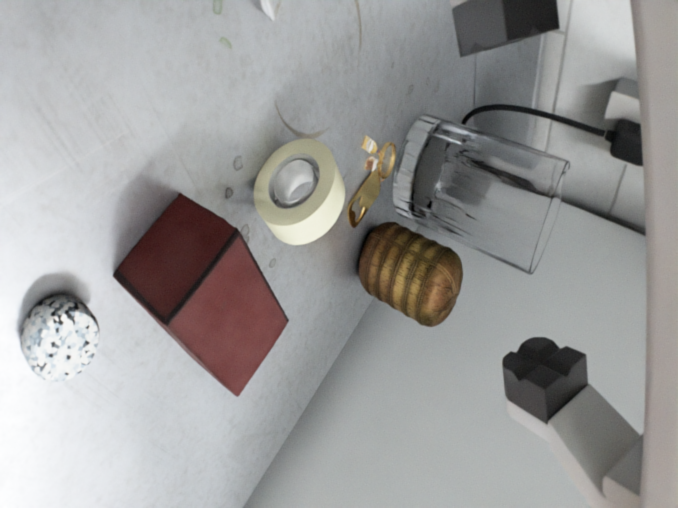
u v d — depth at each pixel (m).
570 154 0.516
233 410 0.322
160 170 0.204
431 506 0.379
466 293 0.488
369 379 0.457
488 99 0.520
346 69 0.299
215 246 0.192
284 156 0.259
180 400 0.269
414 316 0.379
